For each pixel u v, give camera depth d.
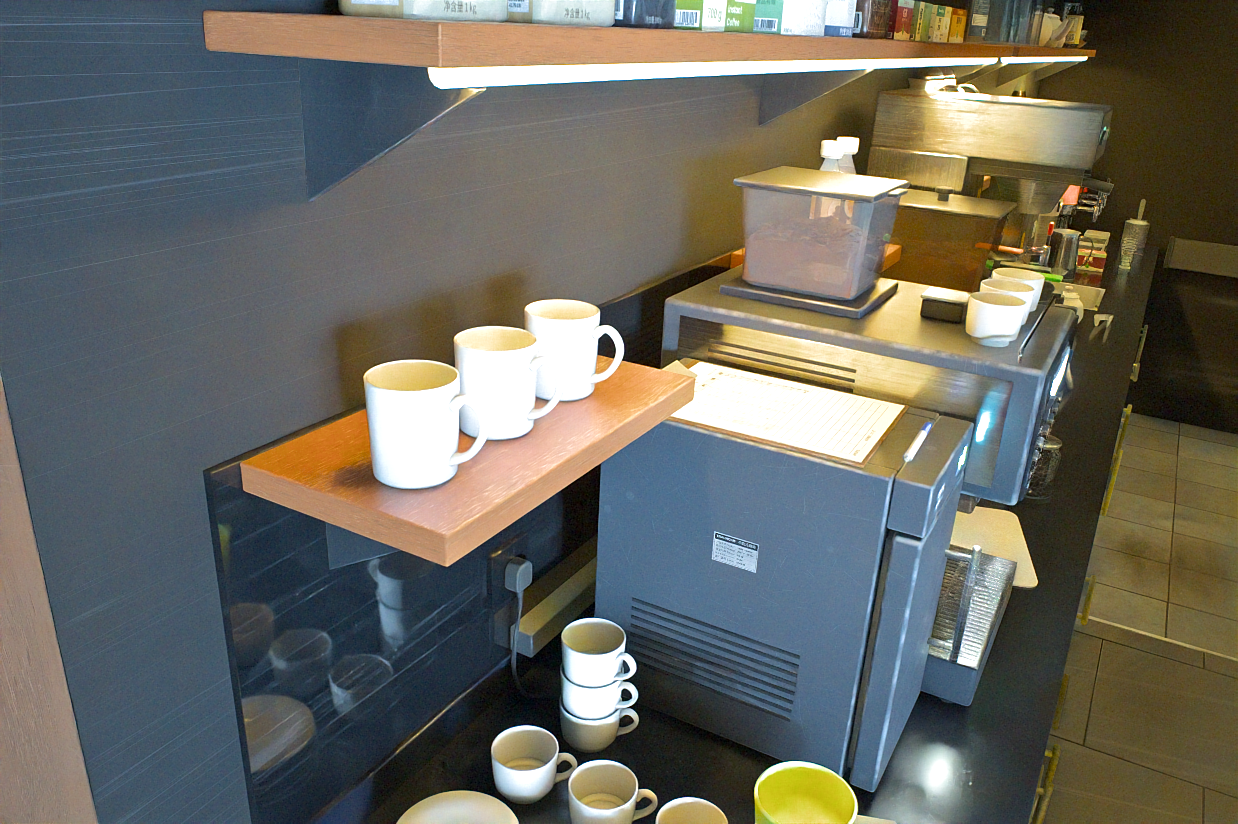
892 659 1.142
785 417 1.213
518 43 0.723
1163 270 4.873
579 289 1.355
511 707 1.365
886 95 2.136
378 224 0.978
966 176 2.122
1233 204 4.634
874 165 2.196
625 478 1.253
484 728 1.322
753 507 1.171
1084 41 4.470
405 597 1.142
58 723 0.783
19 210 0.665
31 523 0.726
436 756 1.267
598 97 1.285
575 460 0.927
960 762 1.302
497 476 0.871
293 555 0.962
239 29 0.735
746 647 1.240
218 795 0.961
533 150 1.183
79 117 0.687
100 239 0.722
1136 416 5.111
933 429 1.211
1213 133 4.584
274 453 0.893
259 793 0.996
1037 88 4.855
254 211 0.840
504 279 1.192
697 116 1.556
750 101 1.729
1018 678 1.481
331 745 1.082
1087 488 2.130
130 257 0.747
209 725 0.930
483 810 1.097
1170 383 5.019
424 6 0.750
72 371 0.726
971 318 1.279
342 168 0.855
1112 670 3.013
